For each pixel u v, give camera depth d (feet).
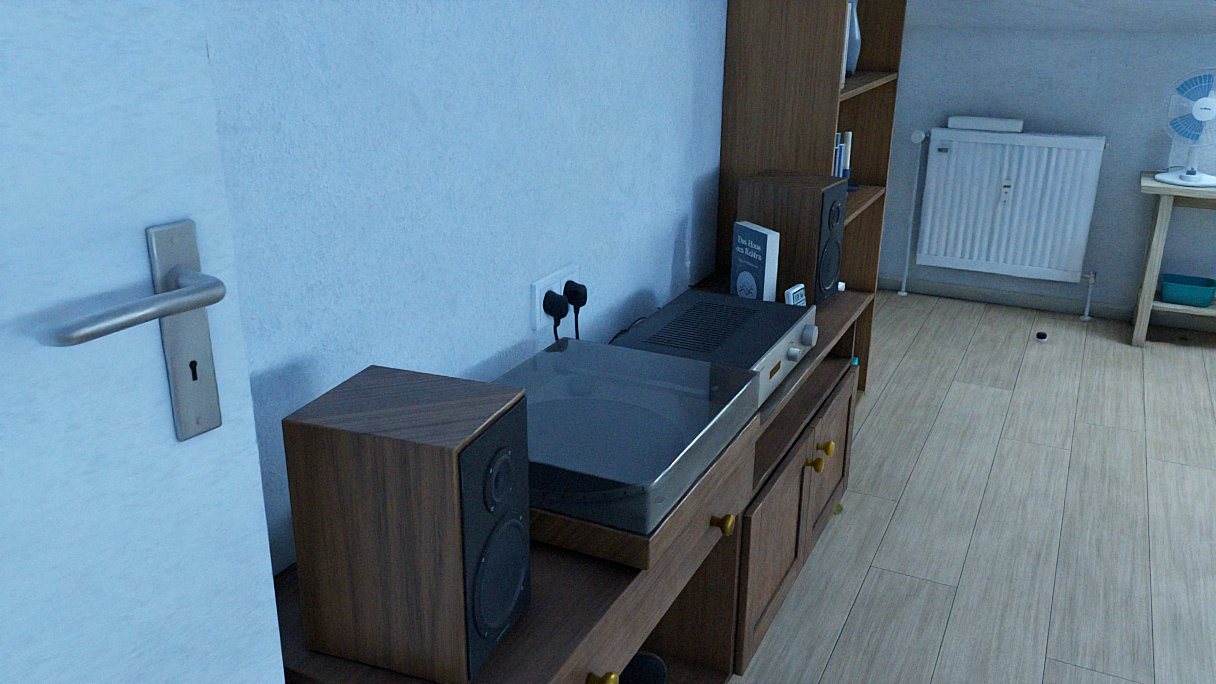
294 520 3.341
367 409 3.300
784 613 7.074
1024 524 8.284
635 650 4.177
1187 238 12.742
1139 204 12.857
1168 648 6.785
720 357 5.454
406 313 4.479
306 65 3.693
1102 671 6.546
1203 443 9.793
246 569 3.012
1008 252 13.399
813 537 7.190
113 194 2.443
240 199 3.508
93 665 2.654
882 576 7.530
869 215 9.708
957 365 11.677
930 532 8.140
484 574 3.285
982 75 13.189
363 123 4.024
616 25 5.901
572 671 3.611
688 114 7.134
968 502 8.616
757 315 6.143
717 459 4.532
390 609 3.322
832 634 6.857
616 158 6.181
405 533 3.197
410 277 4.464
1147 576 7.595
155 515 2.716
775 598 6.390
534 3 5.045
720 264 8.125
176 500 2.761
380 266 4.261
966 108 13.392
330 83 3.820
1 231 2.249
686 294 6.534
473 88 4.678
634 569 4.024
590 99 5.750
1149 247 12.748
